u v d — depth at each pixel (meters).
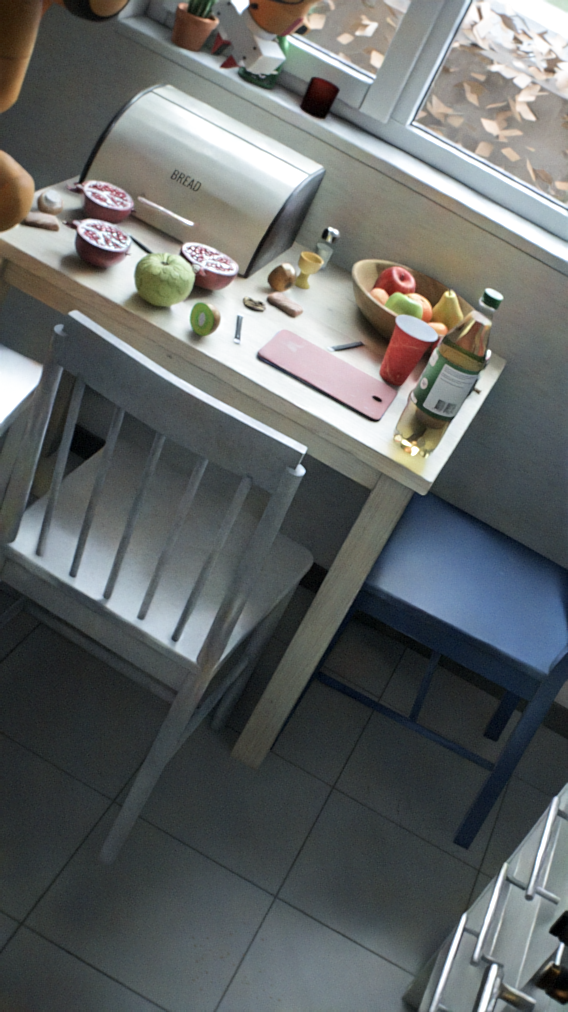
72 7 1.578
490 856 2.540
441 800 2.612
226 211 2.341
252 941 2.122
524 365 2.620
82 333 1.687
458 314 2.442
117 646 1.956
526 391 2.643
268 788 2.426
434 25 2.486
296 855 2.321
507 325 2.593
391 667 2.898
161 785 2.313
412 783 2.616
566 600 2.532
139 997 1.935
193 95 2.568
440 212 2.530
